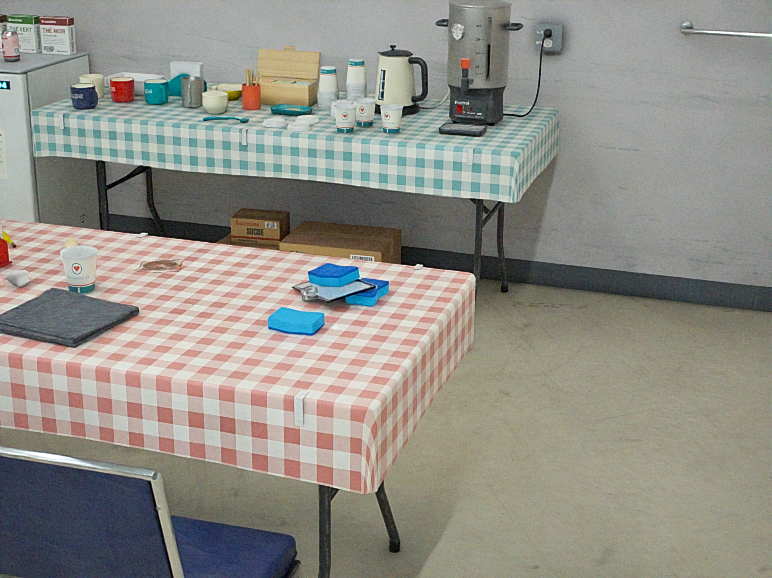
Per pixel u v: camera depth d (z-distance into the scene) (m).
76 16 5.148
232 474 3.405
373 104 4.202
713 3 4.351
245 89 4.447
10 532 1.821
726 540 3.110
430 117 4.397
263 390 2.190
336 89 4.498
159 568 1.773
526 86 4.659
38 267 2.803
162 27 5.043
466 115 4.235
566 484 3.376
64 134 4.397
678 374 4.091
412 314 2.553
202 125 4.228
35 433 3.622
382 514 2.925
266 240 4.707
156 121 4.280
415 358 2.352
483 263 4.951
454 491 3.332
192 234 5.324
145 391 2.260
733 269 4.648
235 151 4.209
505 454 3.538
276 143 4.151
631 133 4.596
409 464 3.474
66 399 2.324
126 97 4.574
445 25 4.210
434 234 4.978
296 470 2.212
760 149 4.469
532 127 4.264
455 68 4.205
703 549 3.068
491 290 4.840
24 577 1.879
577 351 4.267
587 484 3.377
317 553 3.031
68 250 2.651
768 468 3.475
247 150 4.194
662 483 3.387
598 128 4.628
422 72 4.376
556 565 2.993
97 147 4.371
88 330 2.393
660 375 4.081
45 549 1.822
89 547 1.789
